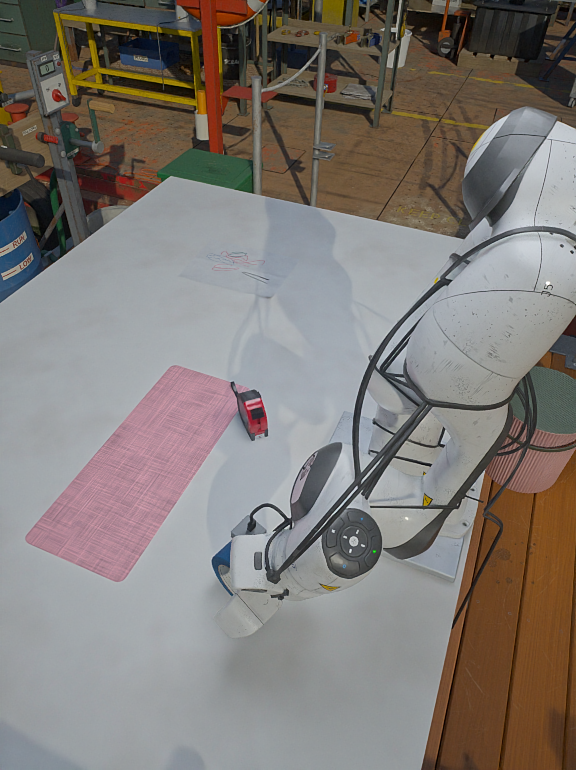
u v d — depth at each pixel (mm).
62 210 2291
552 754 1463
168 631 891
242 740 787
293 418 1219
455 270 711
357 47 4272
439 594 945
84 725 795
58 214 2311
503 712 1530
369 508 639
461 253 704
